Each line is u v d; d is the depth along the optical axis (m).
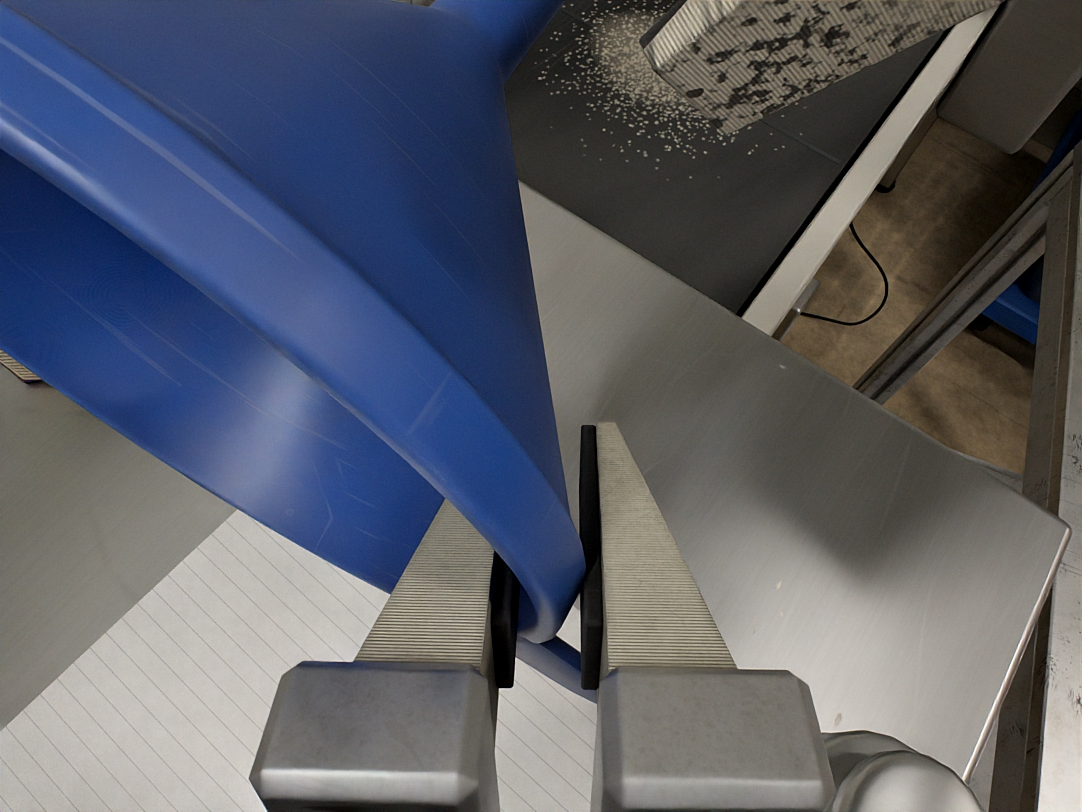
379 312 0.051
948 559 0.360
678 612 0.074
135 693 0.310
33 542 0.334
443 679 0.064
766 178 0.591
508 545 0.062
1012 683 0.529
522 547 0.064
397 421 0.052
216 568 0.334
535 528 0.065
